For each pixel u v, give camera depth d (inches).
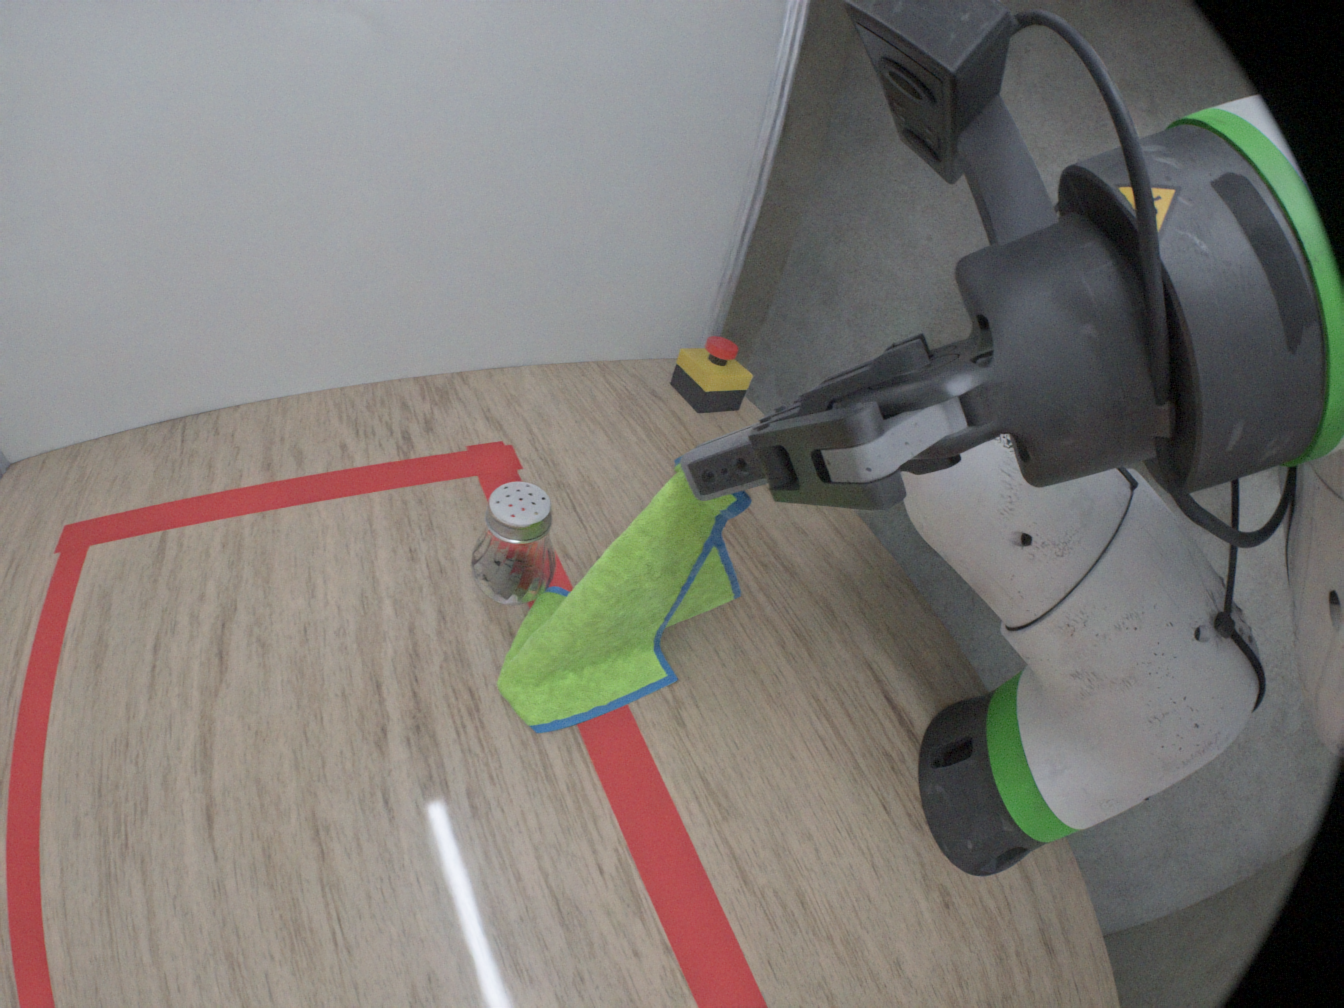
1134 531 4.53
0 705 8.54
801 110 29.63
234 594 12.78
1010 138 2.33
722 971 7.23
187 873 7.47
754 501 17.80
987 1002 4.89
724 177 17.87
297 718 10.64
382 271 17.28
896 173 26.78
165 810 8.33
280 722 10.49
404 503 15.96
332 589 13.36
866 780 10.39
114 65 7.29
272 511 15.13
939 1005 5.41
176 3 6.71
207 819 8.48
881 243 31.05
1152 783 3.50
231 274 14.99
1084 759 5.28
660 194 17.98
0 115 5.89
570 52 12.48
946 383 3.52
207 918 6.89
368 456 17.42
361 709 11.07
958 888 7.74
